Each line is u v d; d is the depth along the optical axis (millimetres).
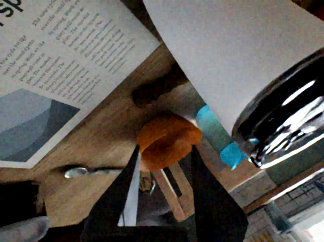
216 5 144
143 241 124
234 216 137
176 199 833
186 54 162
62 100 284
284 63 113
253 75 120
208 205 144
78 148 390
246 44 126
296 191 2190
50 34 218
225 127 150
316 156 1696
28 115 278
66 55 241
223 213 138
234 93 129
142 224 1702
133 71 313
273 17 126
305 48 112
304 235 2160
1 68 222
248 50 124
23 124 285
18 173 368
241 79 125
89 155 422
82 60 254
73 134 356
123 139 435
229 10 138
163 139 487
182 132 475
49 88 262
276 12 128
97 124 364
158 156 479
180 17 163
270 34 122
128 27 249
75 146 382
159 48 303
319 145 1673
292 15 126
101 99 313
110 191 152
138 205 1164
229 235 138
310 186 1960
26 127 291
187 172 1512
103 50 256
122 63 283
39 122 294
